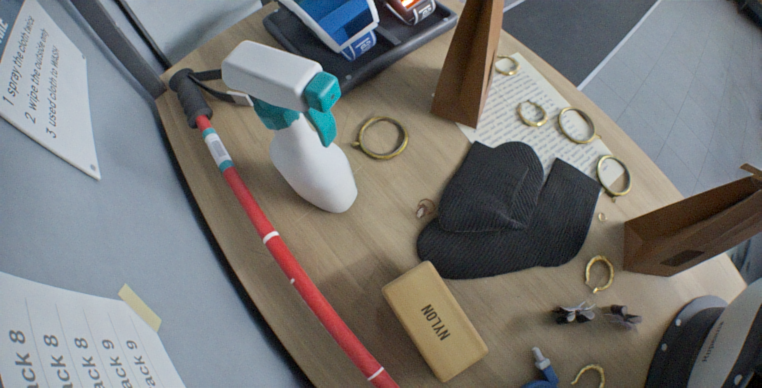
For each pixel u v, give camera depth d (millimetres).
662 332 281
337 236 343
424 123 399
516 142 382
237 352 234
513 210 343
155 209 271
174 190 355
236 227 347
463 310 310
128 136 298
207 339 207
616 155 379
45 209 114
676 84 1534
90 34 301
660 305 295
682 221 246
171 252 250
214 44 475
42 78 148
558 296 311
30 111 123
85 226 147
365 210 355
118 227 187
